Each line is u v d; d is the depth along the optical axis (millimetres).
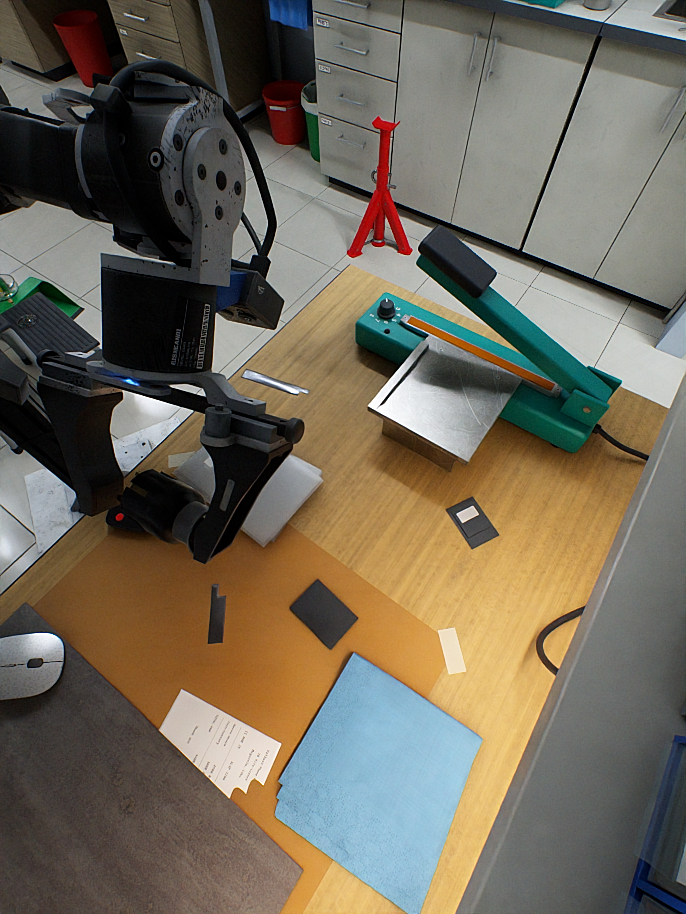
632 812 194
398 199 2231
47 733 423
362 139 2114
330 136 2200
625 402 610
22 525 1490
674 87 1395
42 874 374
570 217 1833
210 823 389
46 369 272
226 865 375
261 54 2647
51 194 400
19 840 385
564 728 210
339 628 466
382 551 510
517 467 562
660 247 1724
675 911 164
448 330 613
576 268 1966
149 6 2174
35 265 2144
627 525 264
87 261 2155
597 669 222
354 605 480
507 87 1643
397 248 2185
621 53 1409
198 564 504
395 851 376
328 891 368
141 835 386
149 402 1736
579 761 203
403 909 360
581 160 1671
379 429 591
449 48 1660
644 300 1965
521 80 1604
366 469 562
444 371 568
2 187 420
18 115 383
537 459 567
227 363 1830
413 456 571
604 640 229
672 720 211
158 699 438
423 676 446
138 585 493
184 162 194
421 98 1838
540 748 206
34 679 430
